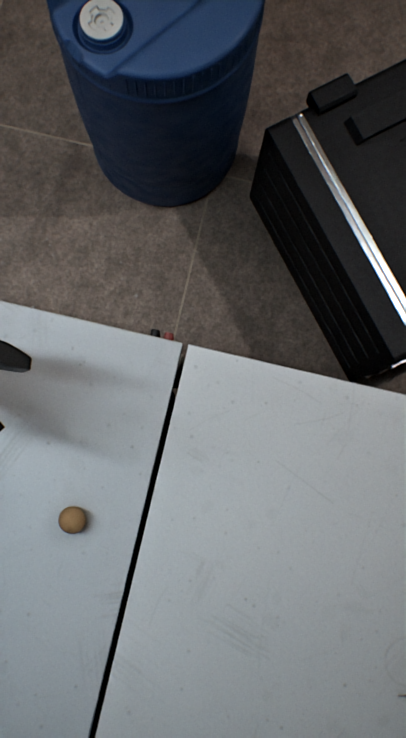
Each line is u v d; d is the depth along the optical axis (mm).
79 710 1020
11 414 1061
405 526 1047
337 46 1883
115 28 1206
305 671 1026
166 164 1536
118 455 1056
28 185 1842
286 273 1822
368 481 1054
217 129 1454
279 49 1881
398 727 1019
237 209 1838
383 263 1416
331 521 1048
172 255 1825
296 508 1049
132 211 1836
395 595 1038
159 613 1034
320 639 1031
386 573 1041
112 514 1047
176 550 1043
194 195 1785
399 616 1035
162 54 1184
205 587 1038
